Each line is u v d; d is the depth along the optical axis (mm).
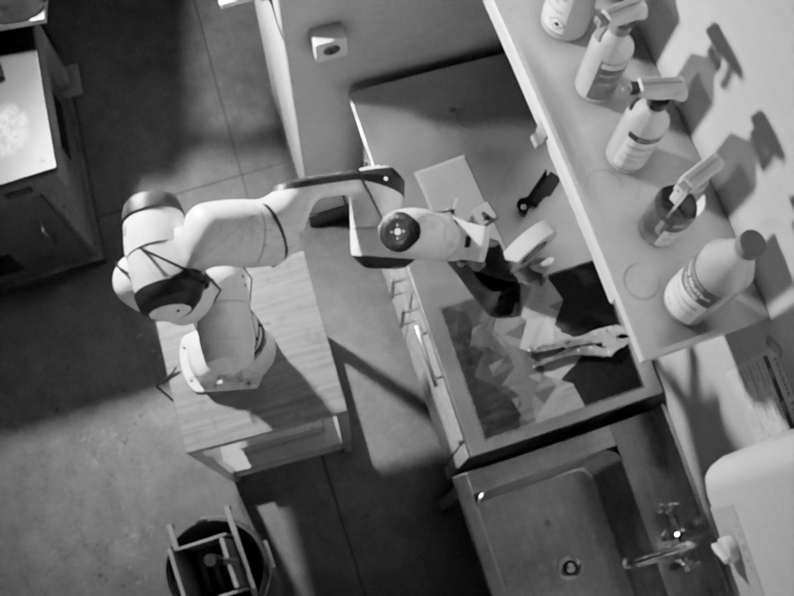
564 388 1913
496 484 1977
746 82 1245
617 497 2078
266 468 2566
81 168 2901
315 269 2896
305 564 2606
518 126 2111
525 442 2333
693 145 1467
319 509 2658
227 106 3083
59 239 2609
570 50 1523
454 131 2106
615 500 2097
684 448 1886
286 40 1904
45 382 2775
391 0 1877
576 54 1520
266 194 2978
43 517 2641
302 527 2641
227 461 2555
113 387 2772
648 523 1946
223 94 3098
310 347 2047
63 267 2792
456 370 1927
